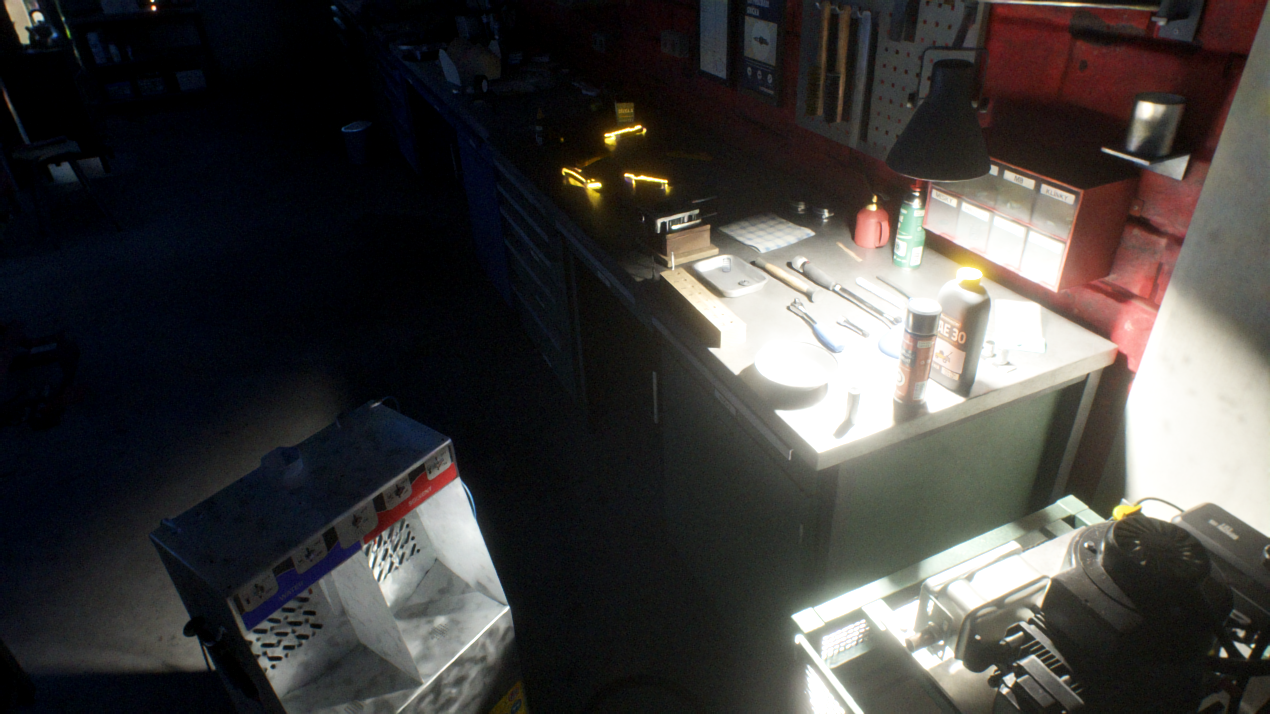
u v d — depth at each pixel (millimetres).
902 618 1240
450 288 3853
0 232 4524
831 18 2048
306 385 3180
